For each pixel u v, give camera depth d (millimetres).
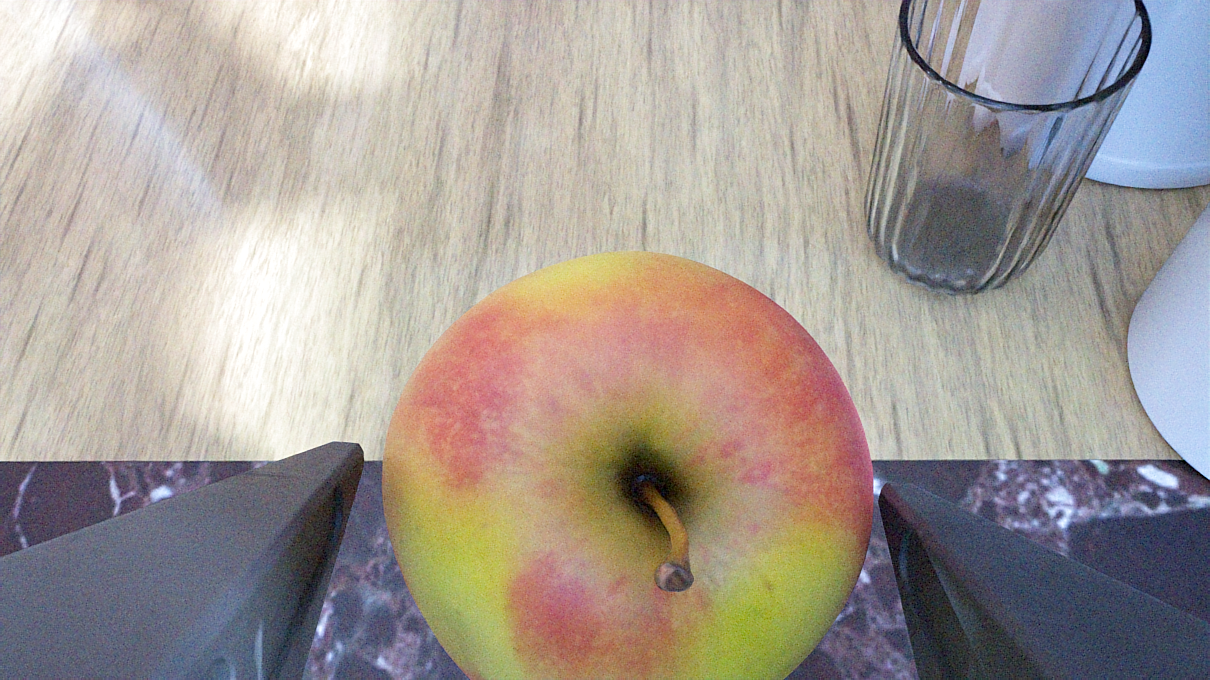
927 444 303
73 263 384
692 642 96
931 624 98
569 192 371
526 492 96
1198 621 83
